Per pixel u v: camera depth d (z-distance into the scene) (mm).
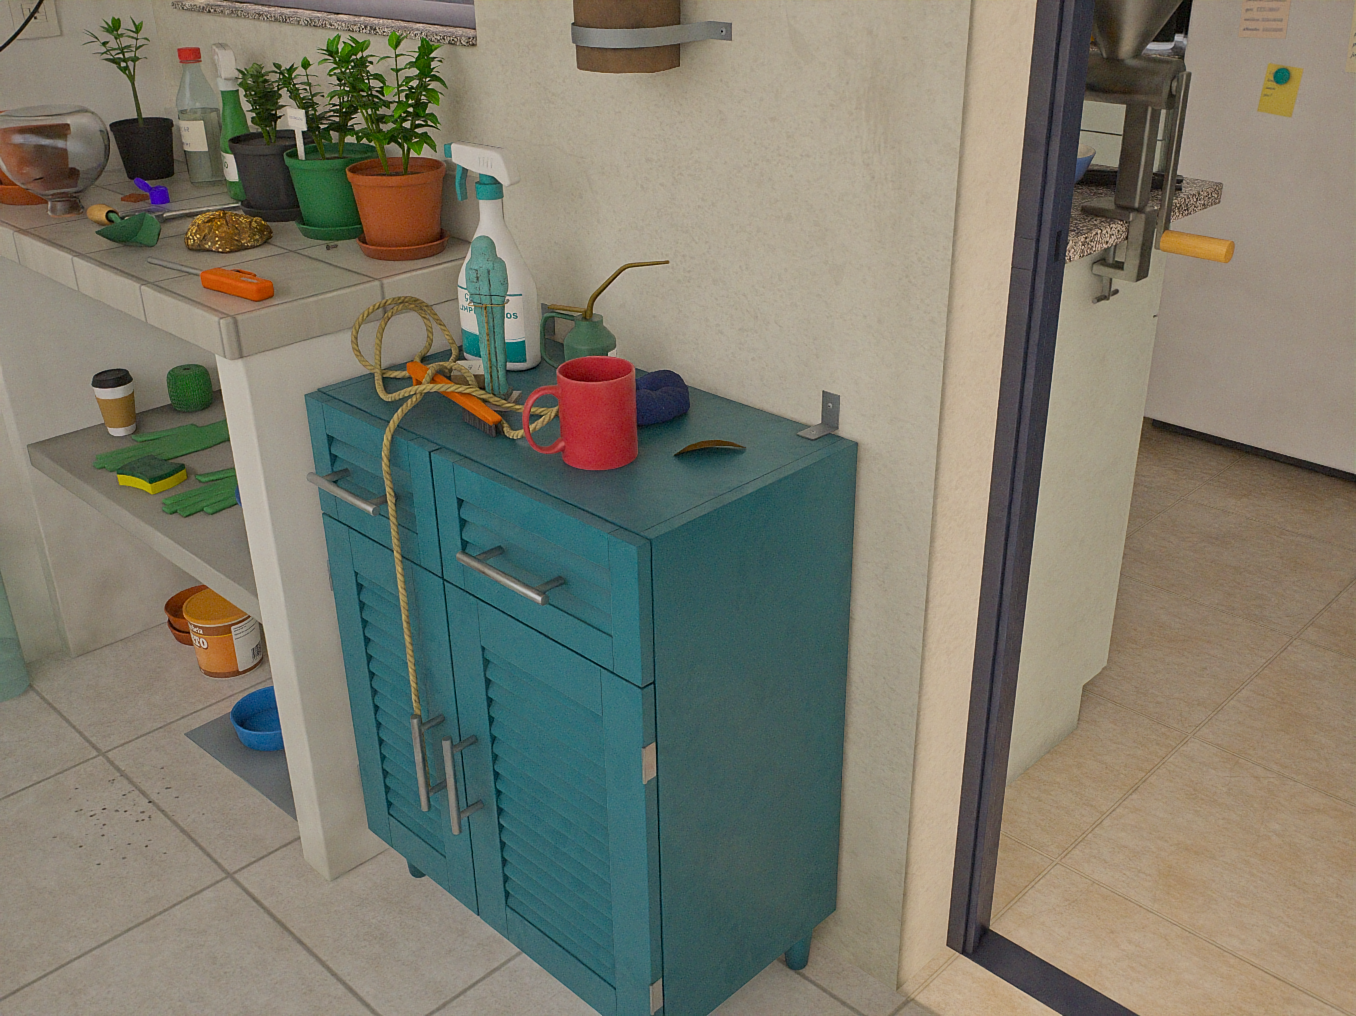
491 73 1698
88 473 2177
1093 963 1762
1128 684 2351
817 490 1413
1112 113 3188
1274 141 2860
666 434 1468
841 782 1640
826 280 1419
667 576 1276
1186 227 3057
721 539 1319
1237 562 2747
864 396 1434
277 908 1876
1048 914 1845
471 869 1695
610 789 1401
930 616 1487
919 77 1259
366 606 1682
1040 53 1286
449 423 1505
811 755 1569
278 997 1729
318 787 1852
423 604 1558
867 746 1610
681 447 1435
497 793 1588
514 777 1545
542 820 1542
